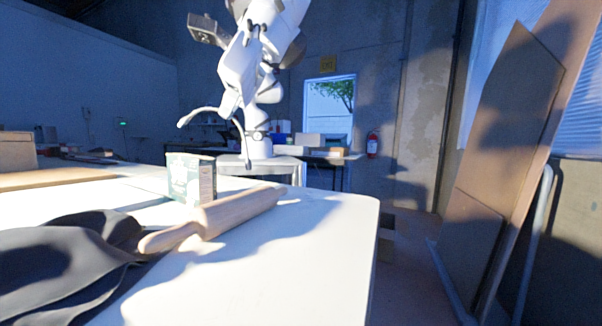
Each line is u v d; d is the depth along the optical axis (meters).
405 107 2.697
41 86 3.000
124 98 3.947
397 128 2.859
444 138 2.466
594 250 0.715
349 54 3.028
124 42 3.856
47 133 2.844
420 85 2.591
